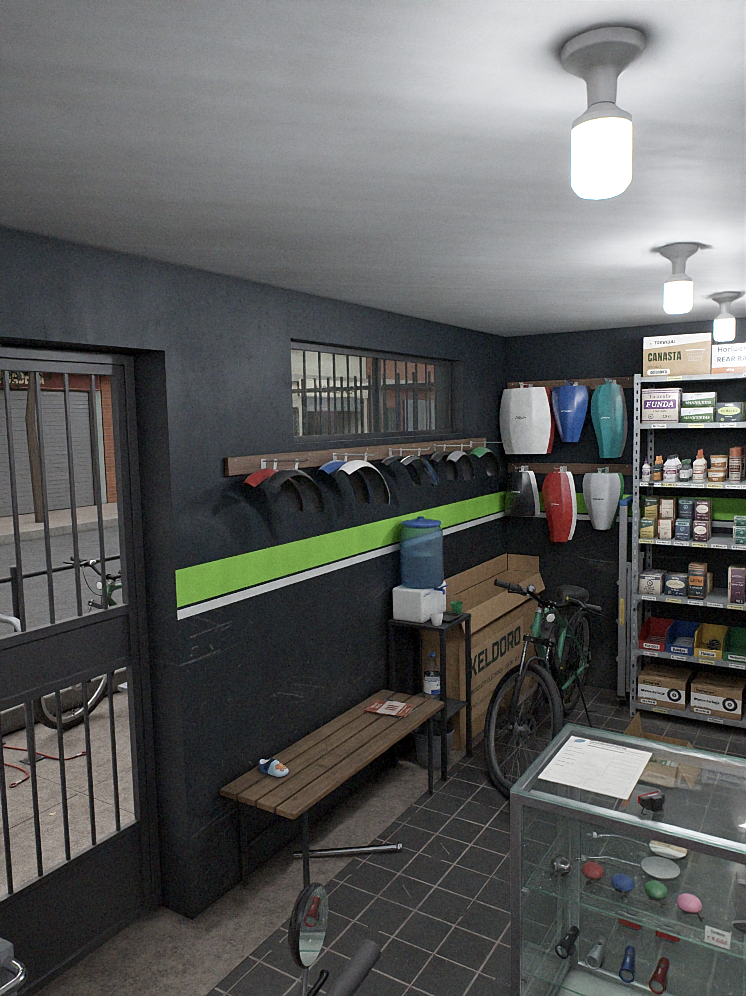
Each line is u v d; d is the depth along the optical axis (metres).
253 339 2.931
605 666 4.976
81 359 2.450
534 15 1.021
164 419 2.580
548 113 1.353
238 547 2.898
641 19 1.037
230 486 2.848
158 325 2.521
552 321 4.335
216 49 1.096
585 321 4.367
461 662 4.088
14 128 1.370
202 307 2.691
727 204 1.971
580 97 1.288
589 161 1.101
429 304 3.590
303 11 0.999
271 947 2.601
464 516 4.661
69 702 4.803
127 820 3.457
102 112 1.308
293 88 1.230
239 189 1.756
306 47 1.096
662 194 1.868
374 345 3.693
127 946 2.621
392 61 1.144
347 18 1.019
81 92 1.228
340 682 3.538
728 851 1.530
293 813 2.639
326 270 2.725
